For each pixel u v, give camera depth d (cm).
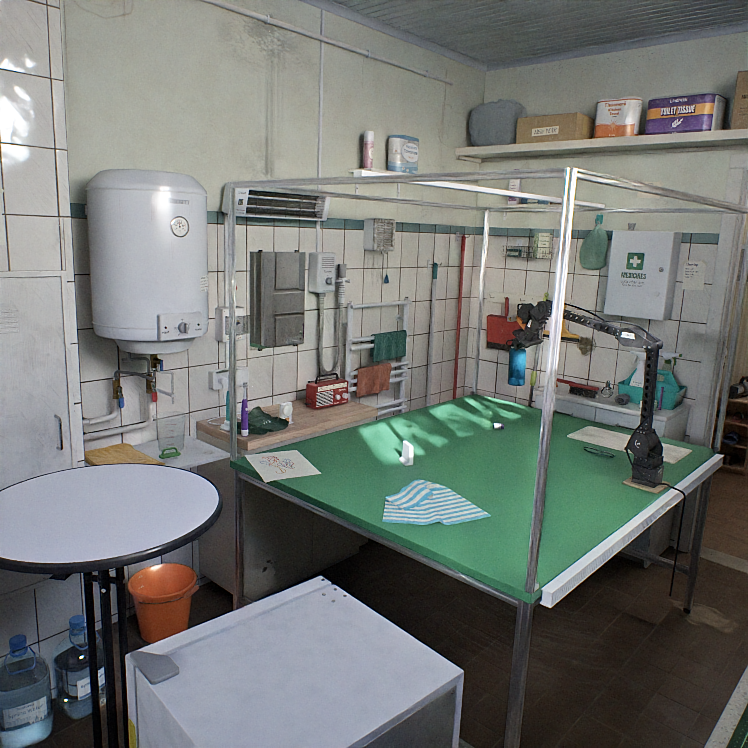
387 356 363.3
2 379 198.7
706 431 342.6
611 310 355.9
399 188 361.7
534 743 217.6
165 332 220.8
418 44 353.2
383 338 357.6
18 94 189.2
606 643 273.5
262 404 314.7
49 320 206.2
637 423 329.9
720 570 338.9
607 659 263.0
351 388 346.8
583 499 223.6
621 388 346.2
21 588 213.8
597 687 246.3
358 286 351.0
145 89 245.6
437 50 365.2
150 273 216.3
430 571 327.0
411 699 115.3
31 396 205.9
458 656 261.5
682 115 309.4
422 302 395.3
